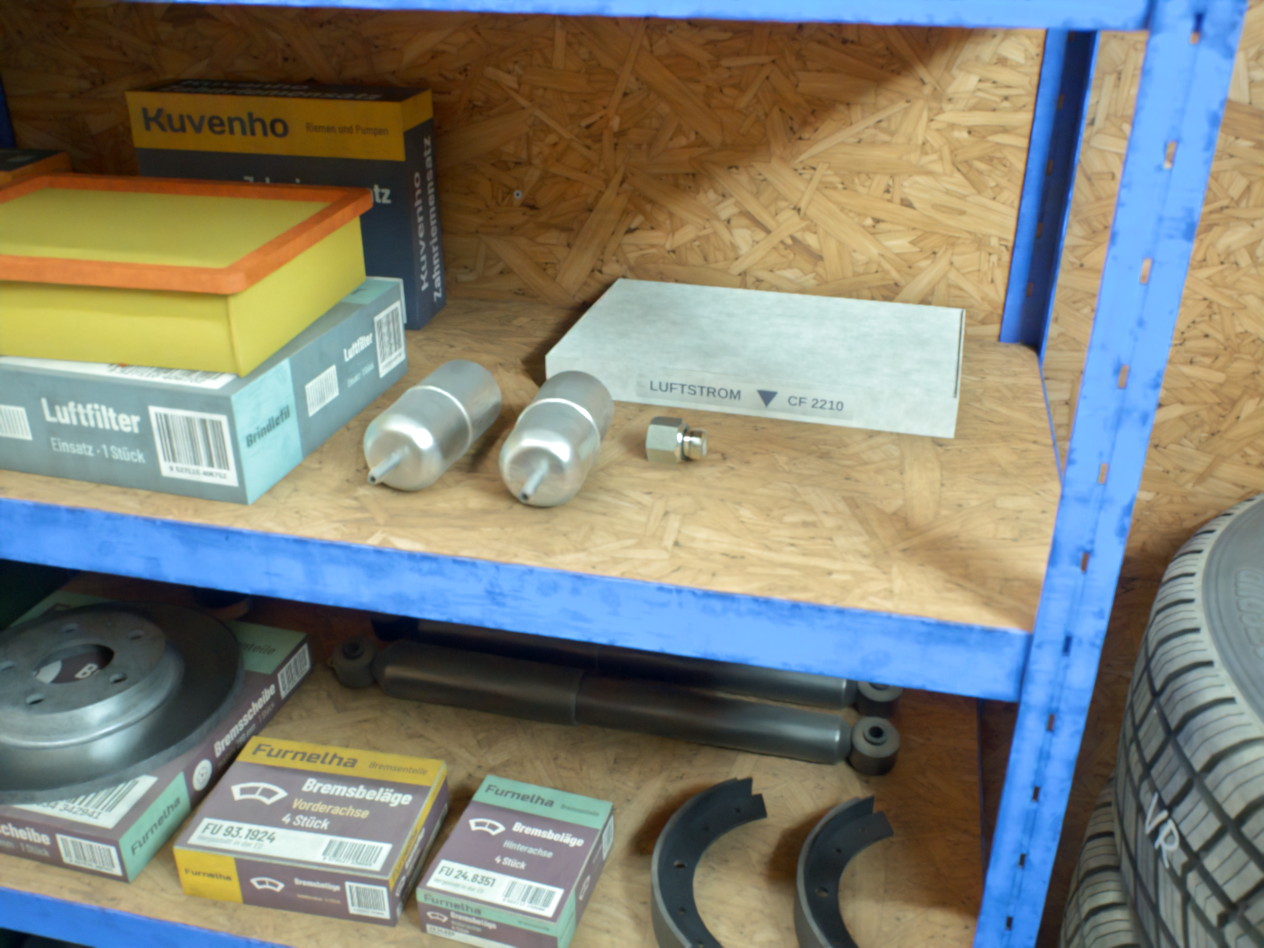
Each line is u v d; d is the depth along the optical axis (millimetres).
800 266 1010
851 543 692
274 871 884
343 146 948
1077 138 888
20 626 1139
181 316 711
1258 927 601
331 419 815
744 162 982
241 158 969
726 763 1055
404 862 897
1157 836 705
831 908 879
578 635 680
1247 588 732
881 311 979
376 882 870
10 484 752
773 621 645
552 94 993
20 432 751
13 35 1083
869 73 928
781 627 646
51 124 1115
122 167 1118
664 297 1009
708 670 1123
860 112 943
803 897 867
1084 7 478
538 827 920
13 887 922
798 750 1038
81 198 873
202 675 1071
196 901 910
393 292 883
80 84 1090
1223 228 919
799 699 1113
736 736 1047
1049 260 957
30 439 752
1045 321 956
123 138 1105
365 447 732
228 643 1116
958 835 977
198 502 732
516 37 979
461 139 1029
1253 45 860
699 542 692
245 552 710
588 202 1028
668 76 965
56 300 721
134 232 790
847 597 640
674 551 682
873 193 969
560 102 995
